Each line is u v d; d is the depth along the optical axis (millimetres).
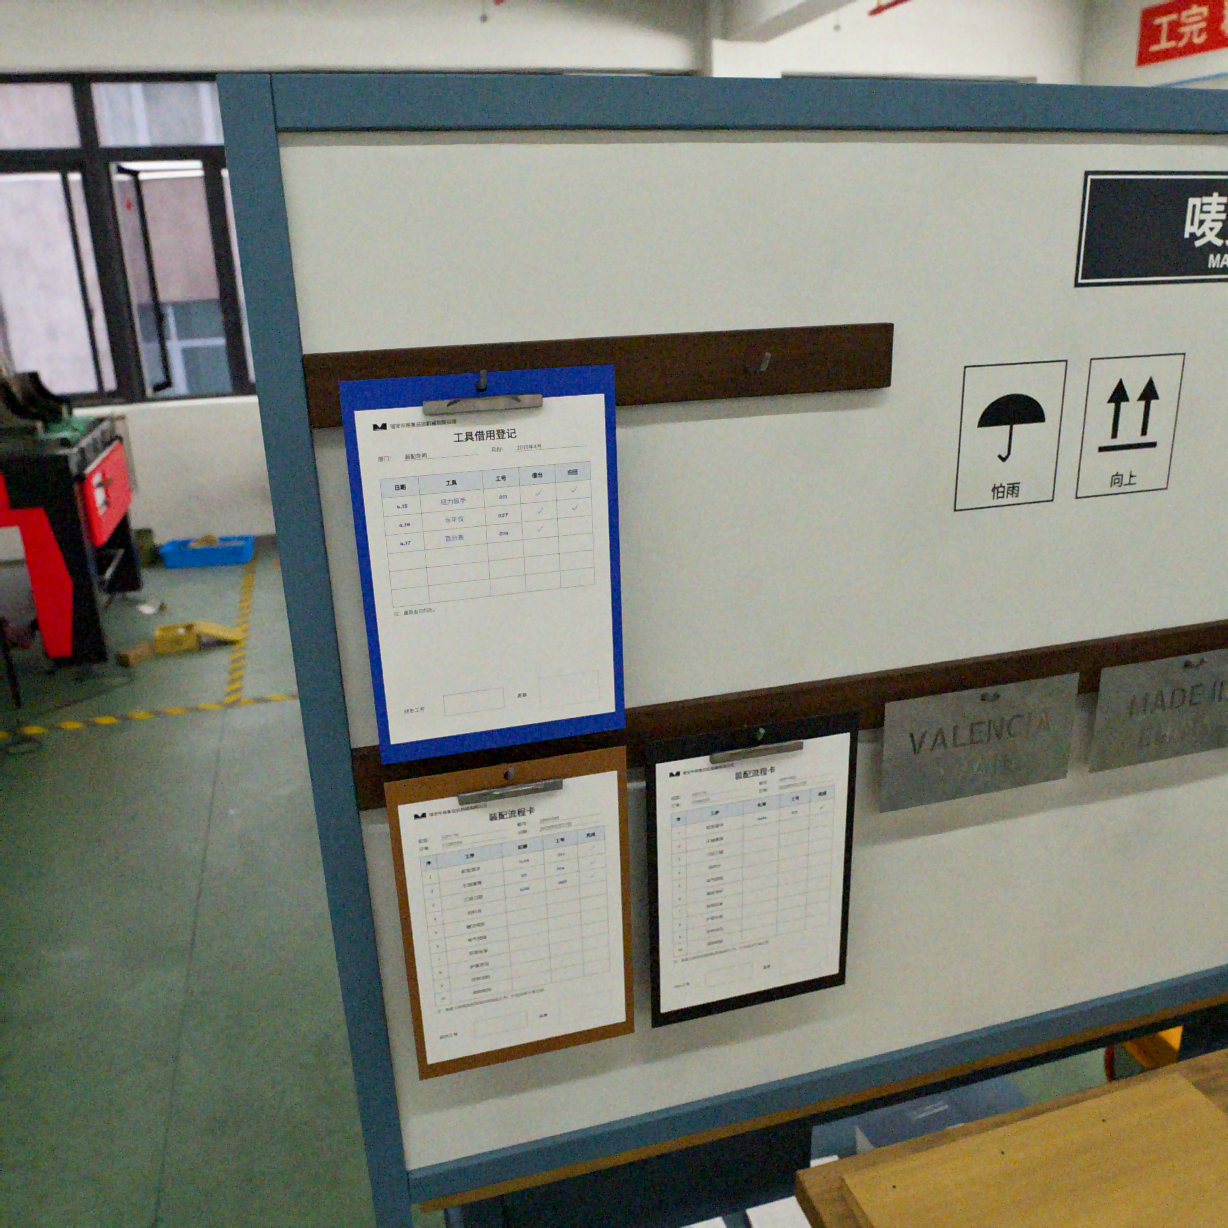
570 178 891
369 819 1021
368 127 827
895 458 1059
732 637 1070
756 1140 1415
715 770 1060
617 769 1029
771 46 7069
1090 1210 1190
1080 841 1295
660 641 1049
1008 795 1238
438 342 903
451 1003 1058
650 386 950
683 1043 1217
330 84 810
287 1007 2786
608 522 948
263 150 811
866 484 1059
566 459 919
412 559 908
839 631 1104
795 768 1086
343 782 990
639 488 994
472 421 886
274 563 6917
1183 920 1394
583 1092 1199
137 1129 2395
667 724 1062
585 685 990
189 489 7071
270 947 3035
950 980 1306
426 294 888
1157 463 1151
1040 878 1295
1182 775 1309
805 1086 1278
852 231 974
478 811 1000
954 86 947
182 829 3690
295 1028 2708
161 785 4010
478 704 966
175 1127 2399
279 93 802
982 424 1074
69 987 2884
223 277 6934
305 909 3211
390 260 872
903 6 7391
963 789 1169
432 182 862
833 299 989
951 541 1108
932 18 7473
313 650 944
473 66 6767
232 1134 2376
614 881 1067
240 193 816
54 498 4851
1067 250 1041
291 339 859
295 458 889
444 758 1006
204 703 4754
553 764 1008
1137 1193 1209
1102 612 1194
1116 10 7505
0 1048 2658
